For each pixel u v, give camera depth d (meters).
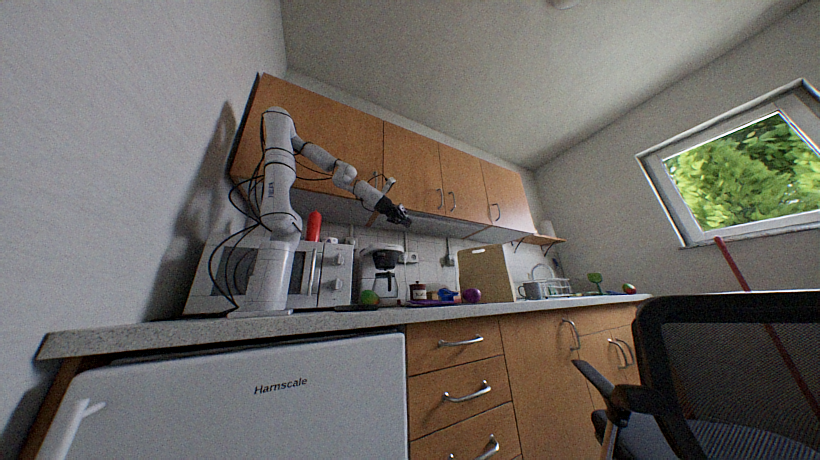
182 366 0.331
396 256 0.953
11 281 0.245
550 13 1.143
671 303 0.377
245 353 0.373
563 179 2.232
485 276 0.880
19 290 0.253
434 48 1.279
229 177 0.747
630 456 0.509
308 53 1.276
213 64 0.578
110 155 0.338
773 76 1.209
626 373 1.023
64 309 0.301
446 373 0.577
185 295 0.576
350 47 1.255
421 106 1.656
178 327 0.341
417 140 1.226
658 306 0.385
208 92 0.571
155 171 0.429
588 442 0.747
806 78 1.123
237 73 0.716
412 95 1.564
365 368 0.453
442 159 1.280
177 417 0.312
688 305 0.368
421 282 1.280
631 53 1.351
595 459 0.736
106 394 0.290
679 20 1.196
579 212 2.057
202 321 0.385
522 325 0.785
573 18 1.168
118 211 0.362
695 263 1.389
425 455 0.485
